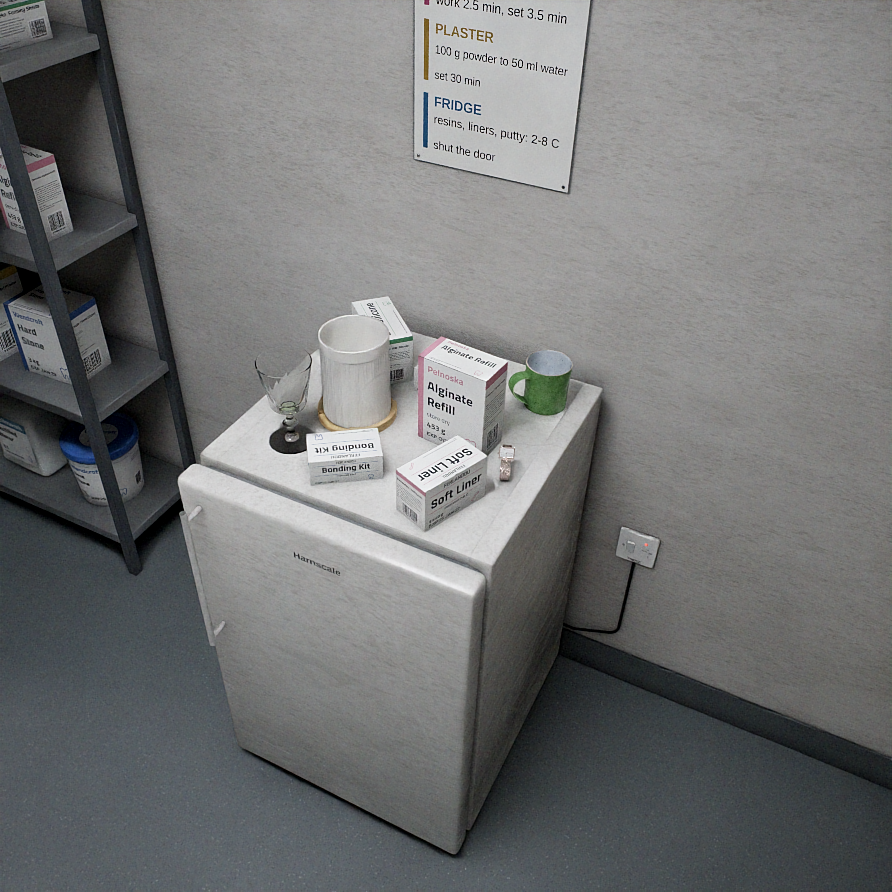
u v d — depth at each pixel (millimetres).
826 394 1511
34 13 1668
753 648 1929
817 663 1870
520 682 1840
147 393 2412
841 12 1187
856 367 1460
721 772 2000
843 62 1219
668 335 1584
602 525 1924
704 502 1762
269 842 1852
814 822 1914
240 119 1741
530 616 1715
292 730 1800
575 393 1659
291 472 1469
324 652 1563
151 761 1987
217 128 1779
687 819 1912
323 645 1551
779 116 1295
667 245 1488
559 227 1560
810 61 1236
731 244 1437
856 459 1556
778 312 1466
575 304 1635
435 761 1606
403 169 1637
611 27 1330
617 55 1349
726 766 2012
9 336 2228
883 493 1570
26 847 1831
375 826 1884
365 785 1793
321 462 1416
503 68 1438
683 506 1792
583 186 1495
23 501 2619
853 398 1493
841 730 1950
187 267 2053
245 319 2064
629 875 1817
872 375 1455
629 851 1855
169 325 2203
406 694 1518
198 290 2081
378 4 1476
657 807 1932
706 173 1390
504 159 1529
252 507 1413
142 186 1969
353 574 1384
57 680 2145
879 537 1625
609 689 2163
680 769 2003
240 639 1678
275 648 1636
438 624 1358
